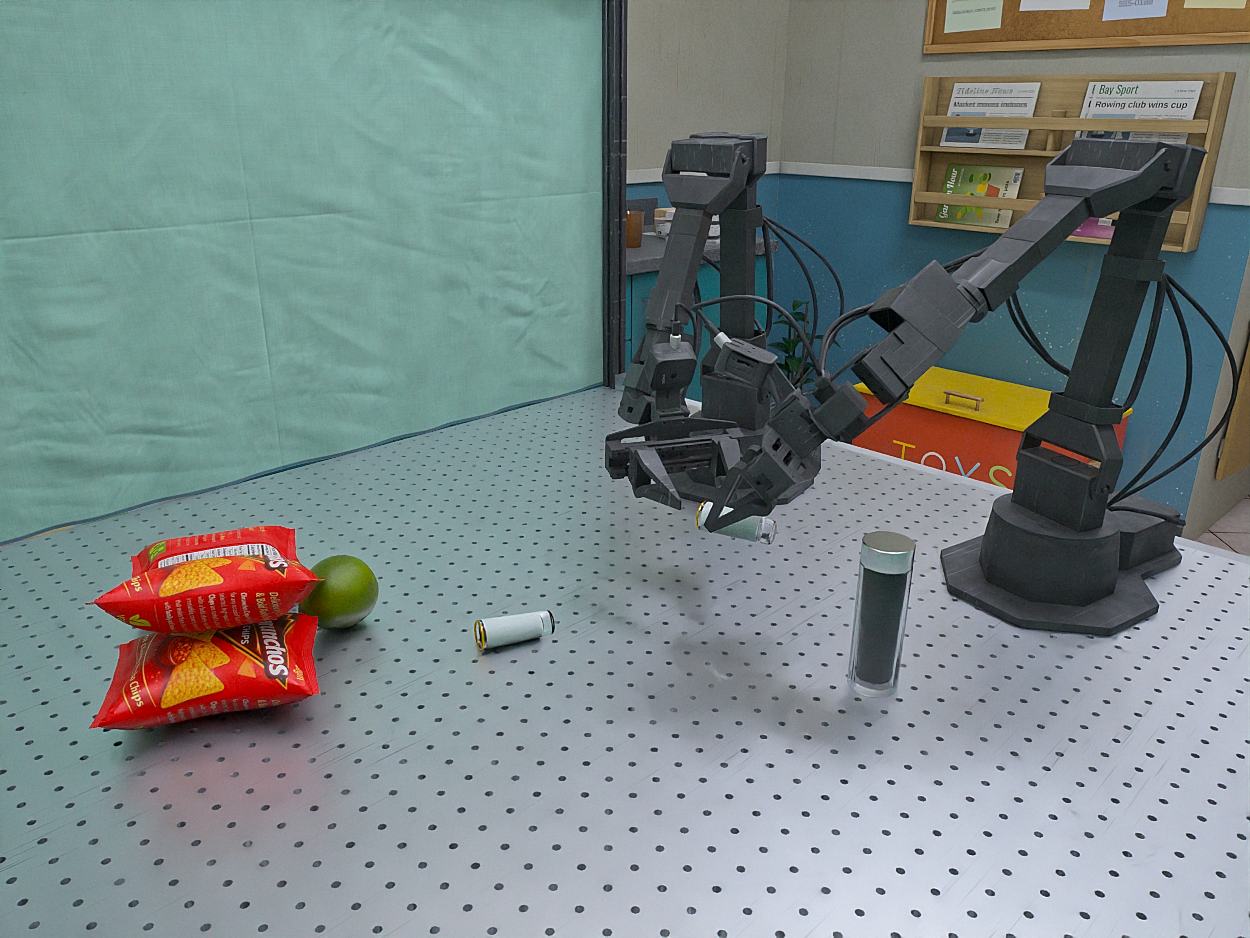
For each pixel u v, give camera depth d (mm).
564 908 606
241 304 1221
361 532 1131
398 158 1320
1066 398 951
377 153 1300
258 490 1251
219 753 747
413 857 646
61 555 1070
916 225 3336
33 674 848
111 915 599
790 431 851
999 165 3063
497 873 633
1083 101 2835
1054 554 942
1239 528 3165
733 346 847
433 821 678
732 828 674
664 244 2830
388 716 794
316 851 651
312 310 1287
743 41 3377
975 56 3046
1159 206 873
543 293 1566
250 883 624
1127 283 905
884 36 3253
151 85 1078
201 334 1189
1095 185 827
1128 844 661
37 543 1098
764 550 1092
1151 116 2679
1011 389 3114
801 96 3547
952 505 1217
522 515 1180
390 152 1310
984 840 664
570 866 639
